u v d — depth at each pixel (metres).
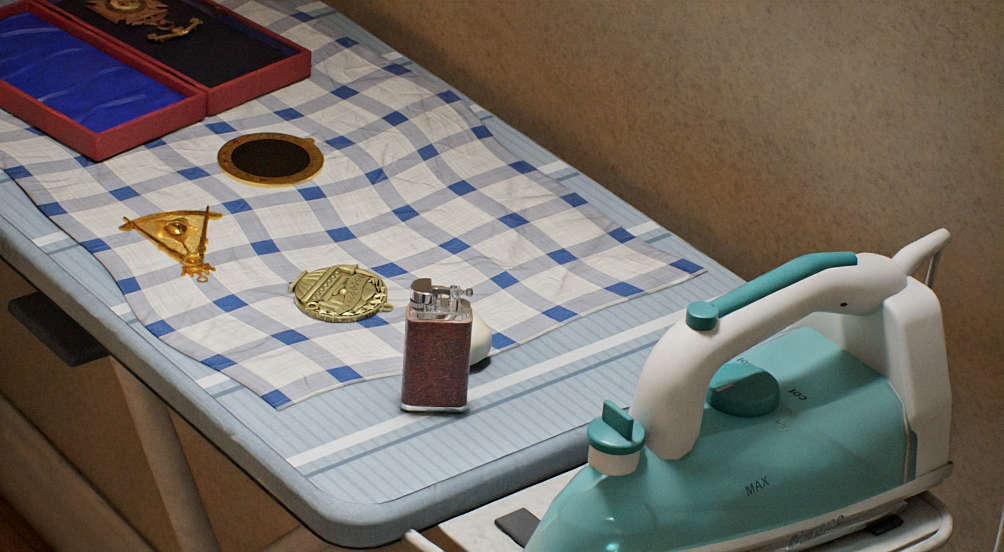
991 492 1.706
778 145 1.781
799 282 1.483
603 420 1.459
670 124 1.867
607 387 1.616
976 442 1.704
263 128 1.854
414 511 1.515
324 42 1.962
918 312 1.522
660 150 1.884
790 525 1.508
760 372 1.514
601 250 1.746
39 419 2.874
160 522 2.702
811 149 1.756
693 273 1.728
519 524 1.523
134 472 2.719
